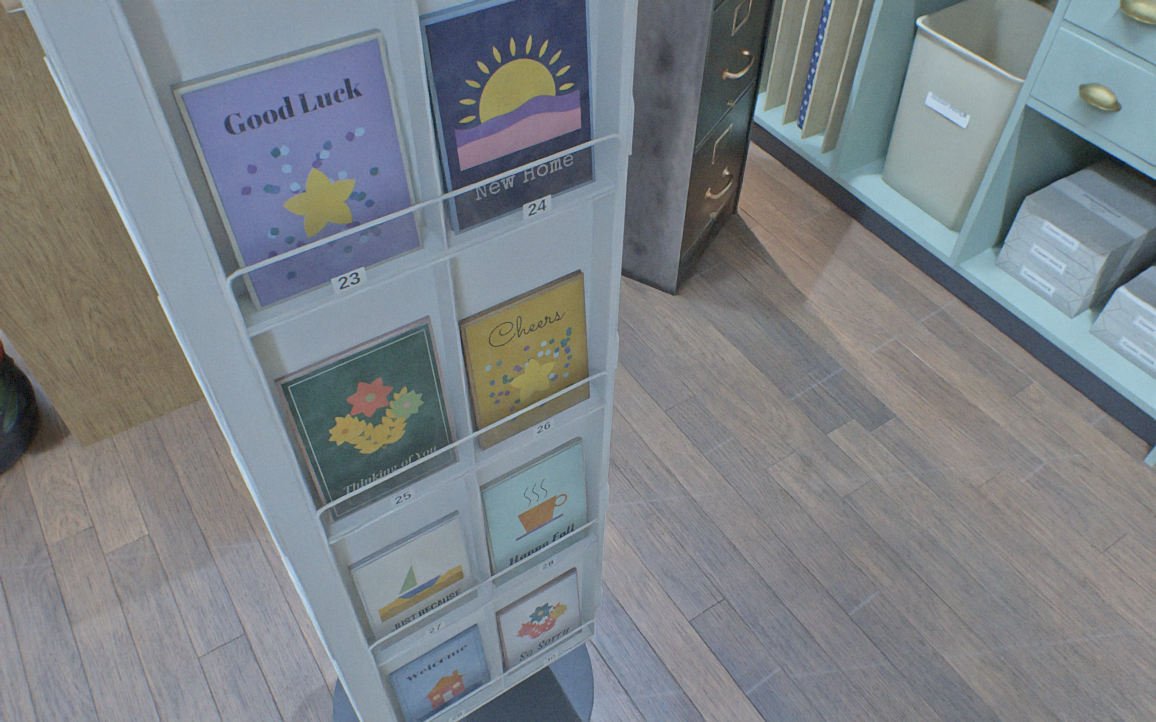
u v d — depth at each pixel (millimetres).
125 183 475
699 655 1561
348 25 487
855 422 1911
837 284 2196
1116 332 1892
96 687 1502
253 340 591
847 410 1933
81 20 414
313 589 820
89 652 1541
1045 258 1966
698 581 1656
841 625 1604
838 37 2213
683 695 1515
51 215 1480
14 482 1765
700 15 1632
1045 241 1950
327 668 1532
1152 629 1613
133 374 1775
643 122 1858
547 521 952
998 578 1674
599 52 594
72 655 1537
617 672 1538
